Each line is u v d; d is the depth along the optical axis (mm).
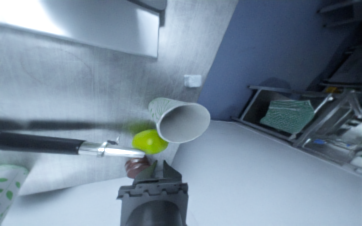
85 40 136
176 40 190
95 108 194
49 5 113
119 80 186
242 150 752
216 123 1343
